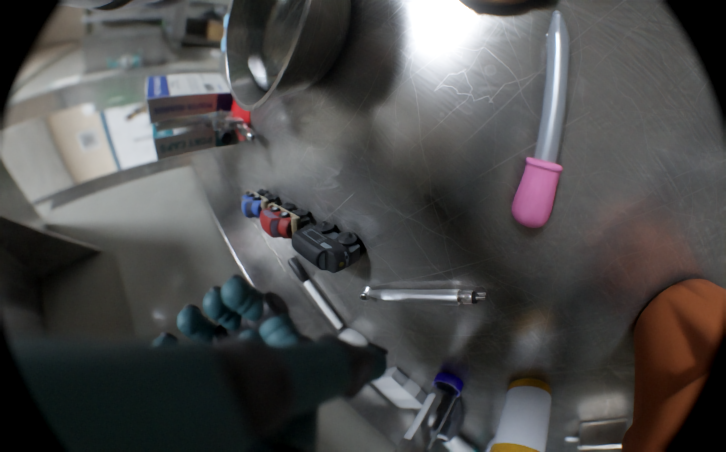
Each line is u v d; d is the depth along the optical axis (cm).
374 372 6.1
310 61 10.8
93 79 37.3
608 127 5.2
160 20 121.1
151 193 30.8
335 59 12.8
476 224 12.0
